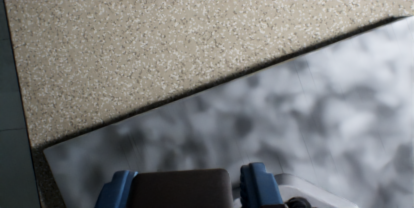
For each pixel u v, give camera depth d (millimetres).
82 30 621
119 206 196
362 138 571
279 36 586
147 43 611
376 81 559
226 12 591
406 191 573
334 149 578
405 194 574
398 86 556
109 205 196
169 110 601
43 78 639
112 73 624
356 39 555
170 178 155
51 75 636
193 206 139
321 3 573
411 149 565
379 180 576
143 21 607
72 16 620
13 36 636
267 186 203
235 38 594
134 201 143
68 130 645
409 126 561
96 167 627
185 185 150
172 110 600
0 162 1718
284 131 584
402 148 566
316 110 574
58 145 630
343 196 585
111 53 620
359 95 564
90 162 627
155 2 602
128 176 220
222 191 146
